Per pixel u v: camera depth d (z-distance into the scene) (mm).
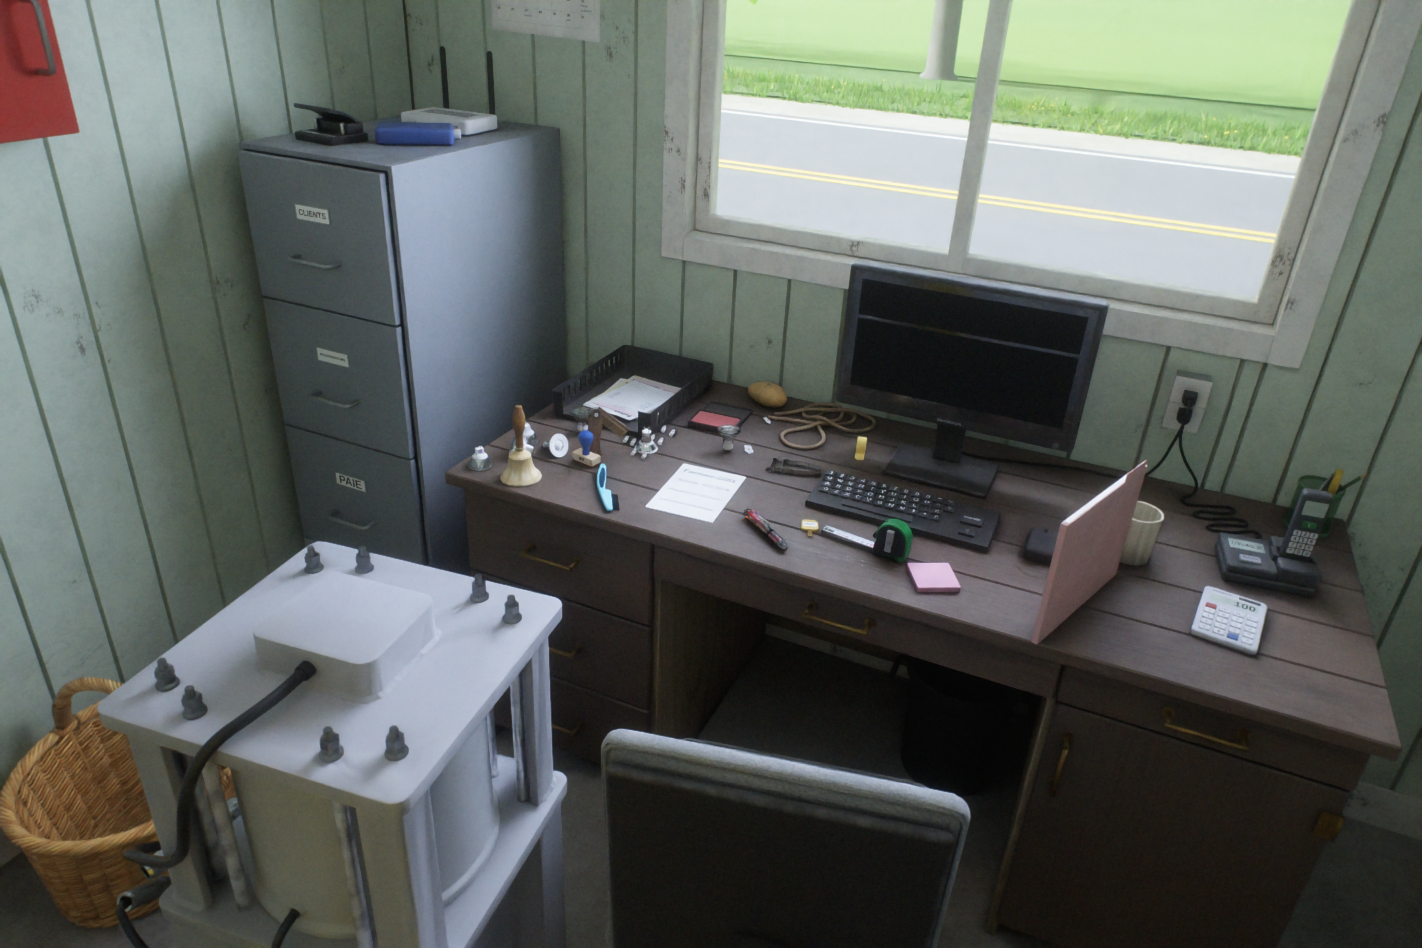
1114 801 1671
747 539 1811
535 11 2296
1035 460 2161
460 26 2396
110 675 2113
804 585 1721
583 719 2164
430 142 2070
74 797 1983
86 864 1752
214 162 2052
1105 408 2121
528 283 2393
